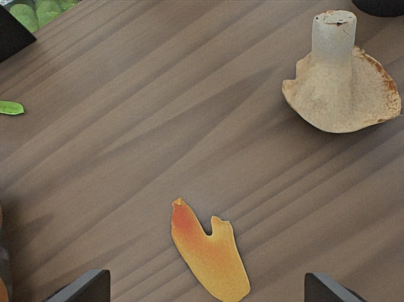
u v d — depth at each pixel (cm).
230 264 17.4
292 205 18.4
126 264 19.5
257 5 26.2
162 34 27.6
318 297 8.8
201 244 18.1
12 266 21.5
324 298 8.3
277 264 17.3
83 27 31.2
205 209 19.7
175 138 22.6
